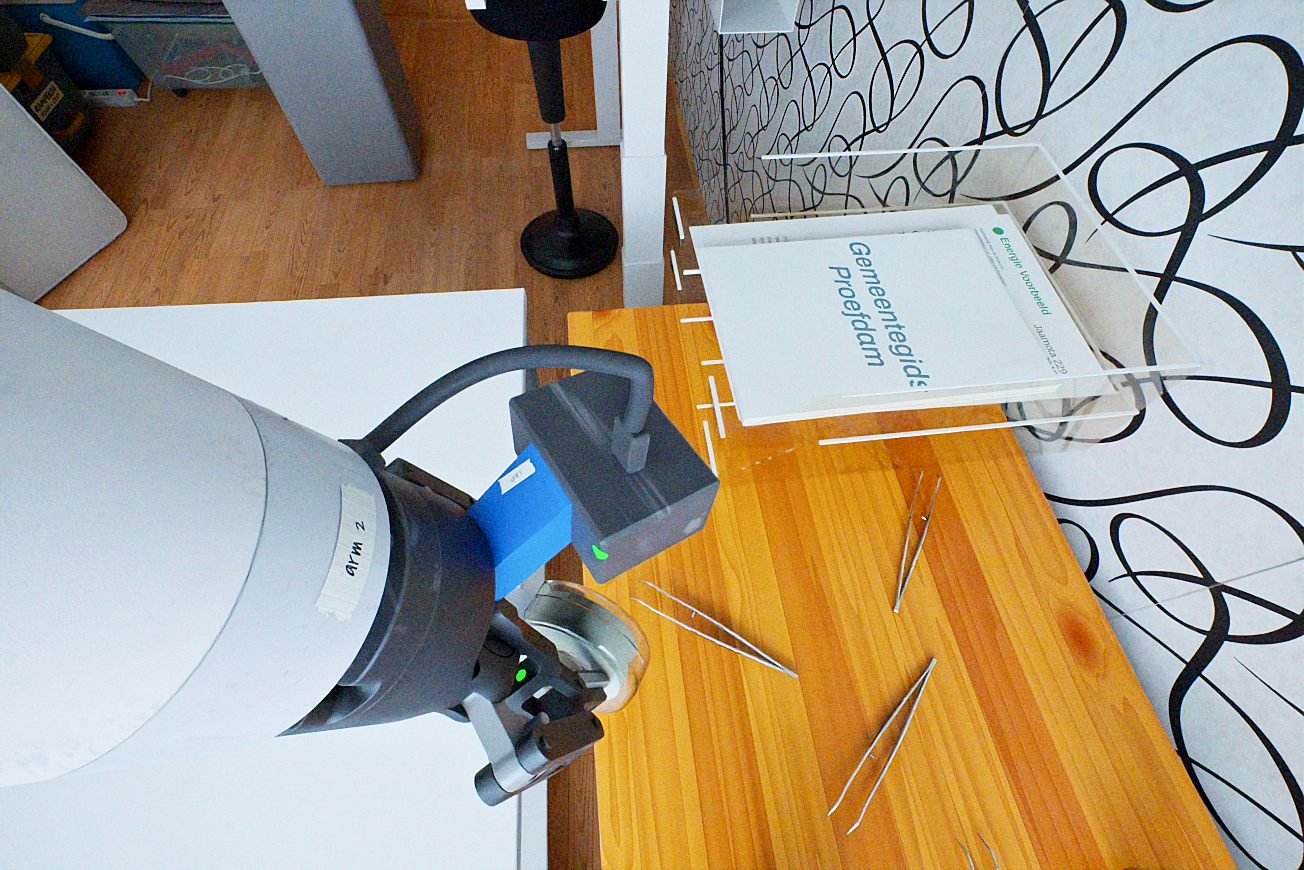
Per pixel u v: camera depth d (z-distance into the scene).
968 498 0.547
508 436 0.704
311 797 0.512
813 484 0.549
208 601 0.098
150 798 0.509
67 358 0.088
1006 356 0.452
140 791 0.511
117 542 0.086
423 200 2.162
